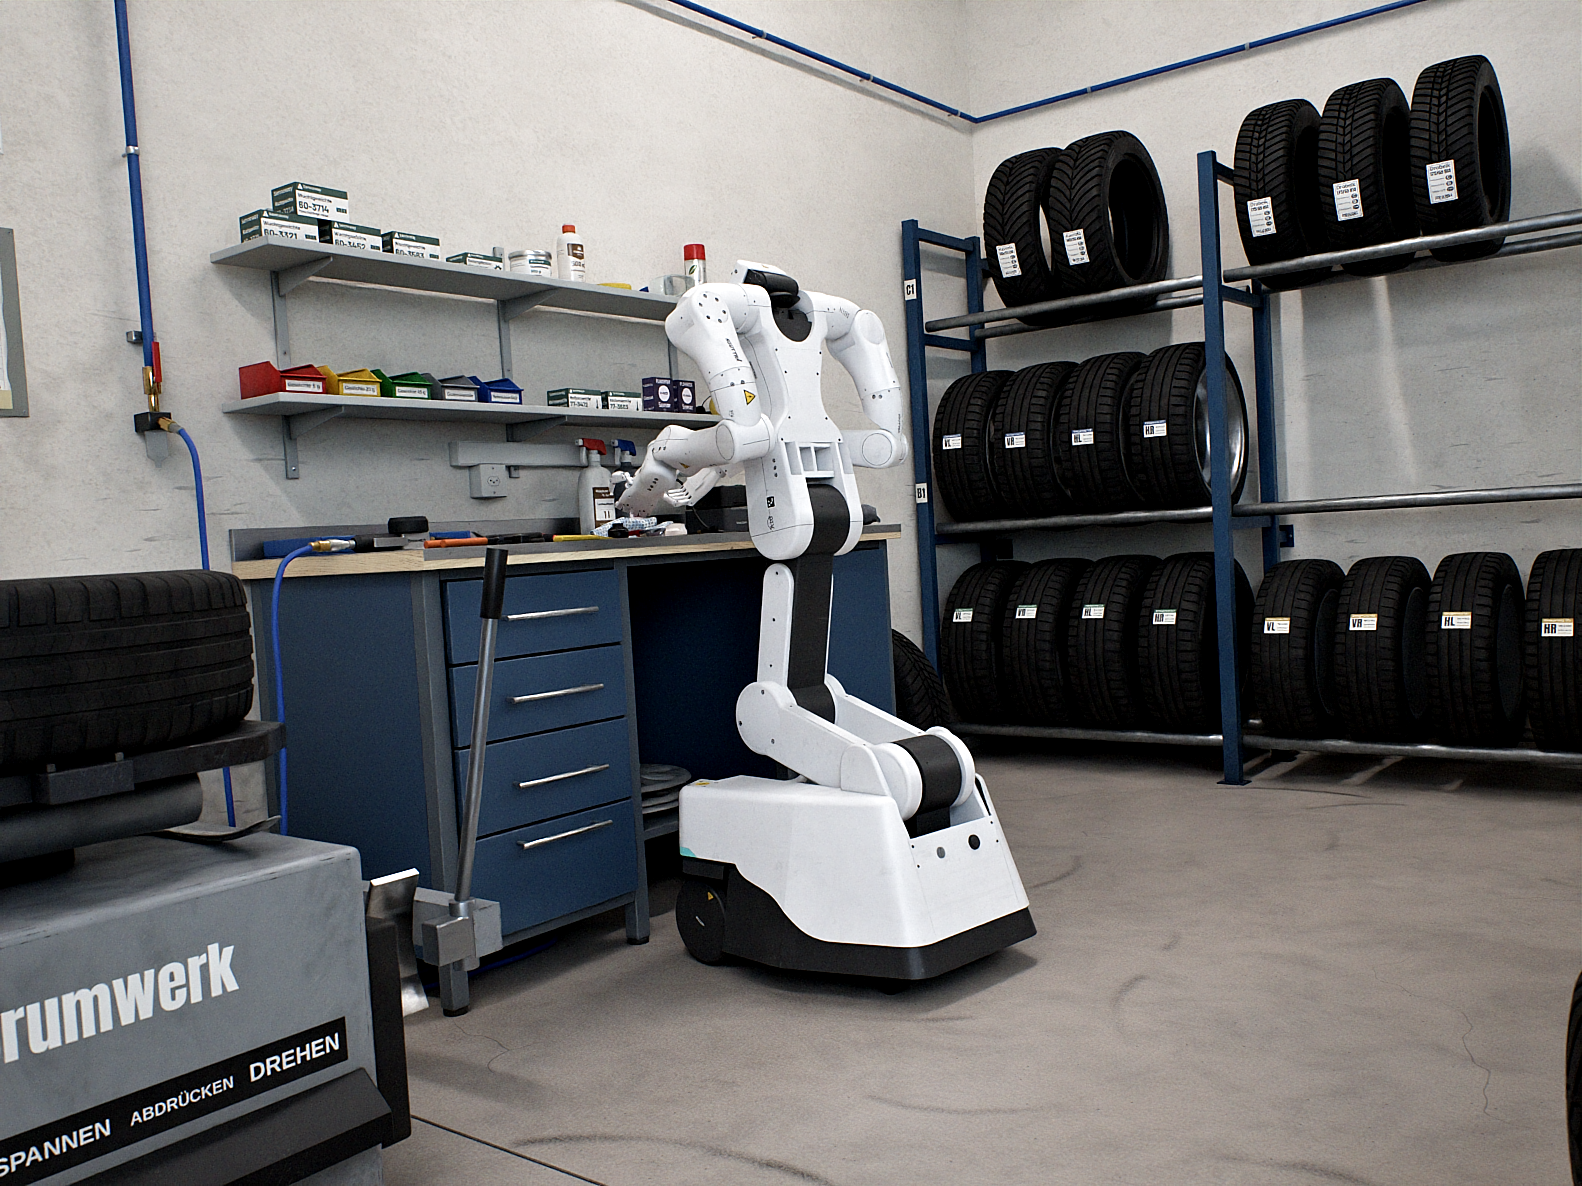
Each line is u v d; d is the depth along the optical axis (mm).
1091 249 4478
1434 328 4432
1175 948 2733
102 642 1314
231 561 2916
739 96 4293
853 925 2514
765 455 2661
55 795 1271
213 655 1445
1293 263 4148
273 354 3007
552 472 3646
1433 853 3348
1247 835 3645
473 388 3185
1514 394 4301
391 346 3250
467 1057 2368
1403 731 4049
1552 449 4247
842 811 2558
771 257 4406
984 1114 2016
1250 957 2651
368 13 3217
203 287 2882
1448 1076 2055
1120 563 4652
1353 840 3524
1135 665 4930
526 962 2895
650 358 3952
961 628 4852
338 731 2745
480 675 1935
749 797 2671
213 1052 1388
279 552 2886
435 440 3347
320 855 1497
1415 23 4401
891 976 2474
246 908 1419
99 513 2703
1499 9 4250
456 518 3393
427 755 2567
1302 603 4165
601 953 2927
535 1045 2406
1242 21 4741
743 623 3449
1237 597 4668
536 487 3601
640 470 2987
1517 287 4274
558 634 2777
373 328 3212
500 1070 2299
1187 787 4328
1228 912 2957
